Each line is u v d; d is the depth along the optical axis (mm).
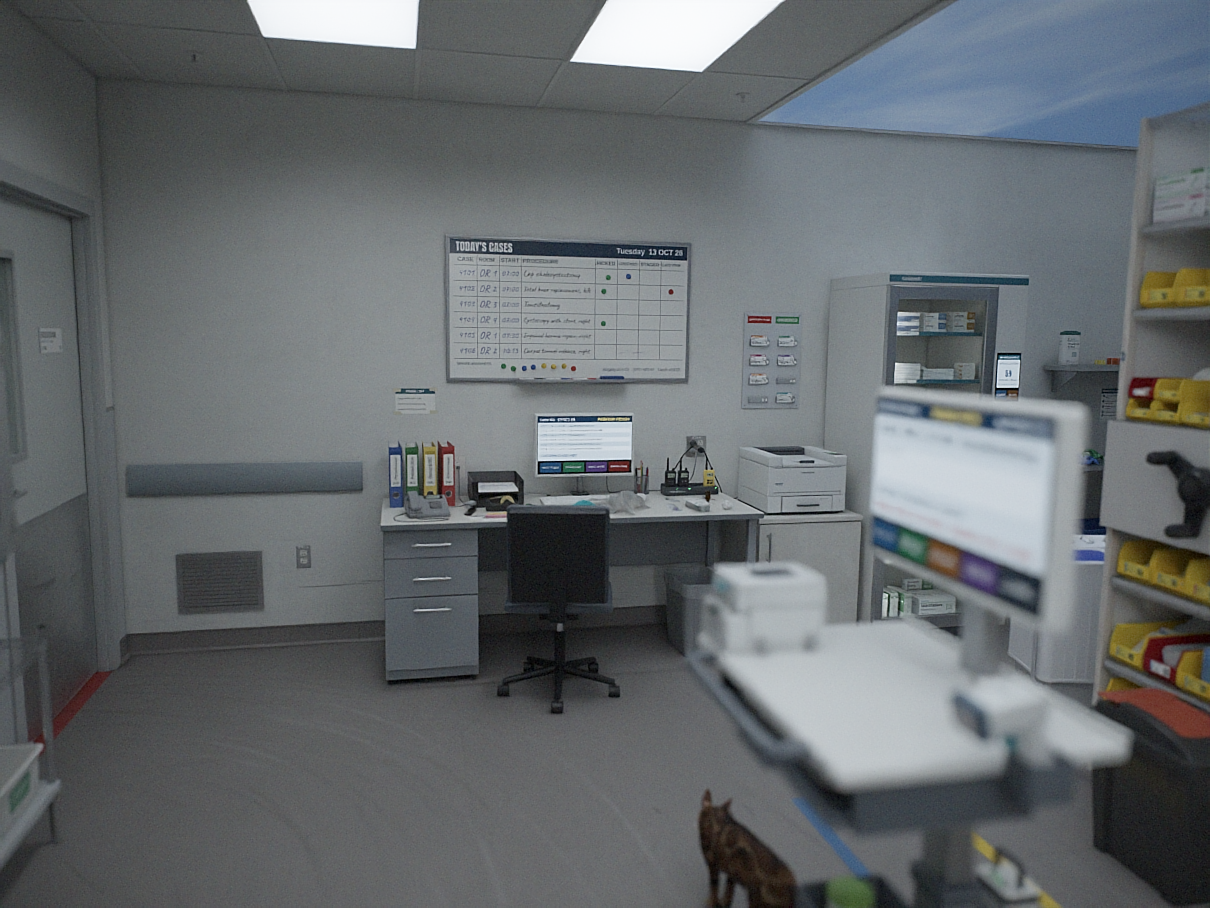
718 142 4861
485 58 3836
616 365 4877
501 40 3601
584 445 4686
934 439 1580
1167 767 2556
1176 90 4196
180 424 4451
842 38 3528
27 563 3495
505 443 4813
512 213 4672
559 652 4094
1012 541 1383
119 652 4364
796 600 1689
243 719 3776
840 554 4681
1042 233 5354
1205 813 2537
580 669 4094
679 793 3205
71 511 3970
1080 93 4265
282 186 4417
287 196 4427
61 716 3782
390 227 4550
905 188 5129
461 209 4614
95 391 4142
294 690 4091
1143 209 3097
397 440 4688
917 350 5211
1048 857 2833
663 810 3087
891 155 5086
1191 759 2510
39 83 3526
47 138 3598
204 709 3872
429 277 4622
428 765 3391
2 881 2643
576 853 2823
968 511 1489
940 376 4692
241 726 3708
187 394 4441
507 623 4933
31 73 3450
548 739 3623
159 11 3324
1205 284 2983
